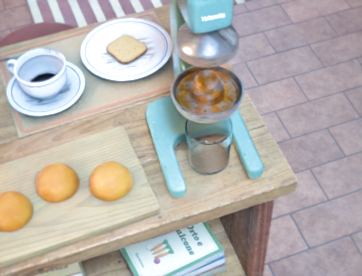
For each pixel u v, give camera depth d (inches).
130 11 111.00
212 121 36.94
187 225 41.63
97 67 48.97
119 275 55.70
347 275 76.99
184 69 39.64
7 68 50.19
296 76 99.31
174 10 37.30
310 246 79.82
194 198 41.62
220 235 57.88
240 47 104.14
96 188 40.68
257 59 102.15
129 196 41.09
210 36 33.48
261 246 49.47
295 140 91.02
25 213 39.76
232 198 41.49
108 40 51.28
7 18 111.76
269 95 96.92
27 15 112.02
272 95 96.89
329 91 96.94
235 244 55.73
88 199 41.07
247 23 107.96
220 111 37.11
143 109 46.90
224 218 57.03
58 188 40.53
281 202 84.30
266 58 102.21
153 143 43.90
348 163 87.96
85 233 39.43
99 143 44.06
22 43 52.29
